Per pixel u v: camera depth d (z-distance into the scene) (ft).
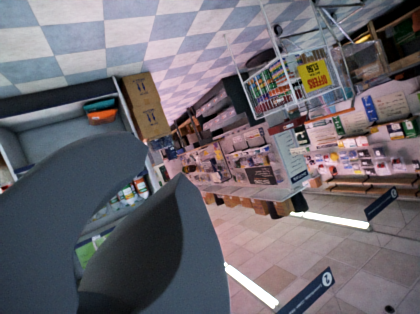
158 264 0.259
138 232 0.332
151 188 7.592
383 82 13.523
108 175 0.234
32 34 3.869
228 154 16.137
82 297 0.185
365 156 15.317
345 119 16.272
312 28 9.182
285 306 7.495
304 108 19.020
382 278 9.804
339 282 10.405
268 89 6.043
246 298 11.595
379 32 12.125
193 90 11.841
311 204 19.482
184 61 7.536
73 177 0.199
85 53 4.956
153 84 7.253
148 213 0.340
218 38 6.779
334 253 12.404
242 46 8.201
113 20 4.263
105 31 4.486
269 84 5.974
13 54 4.176
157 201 0.353
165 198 0.329
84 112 7.139
